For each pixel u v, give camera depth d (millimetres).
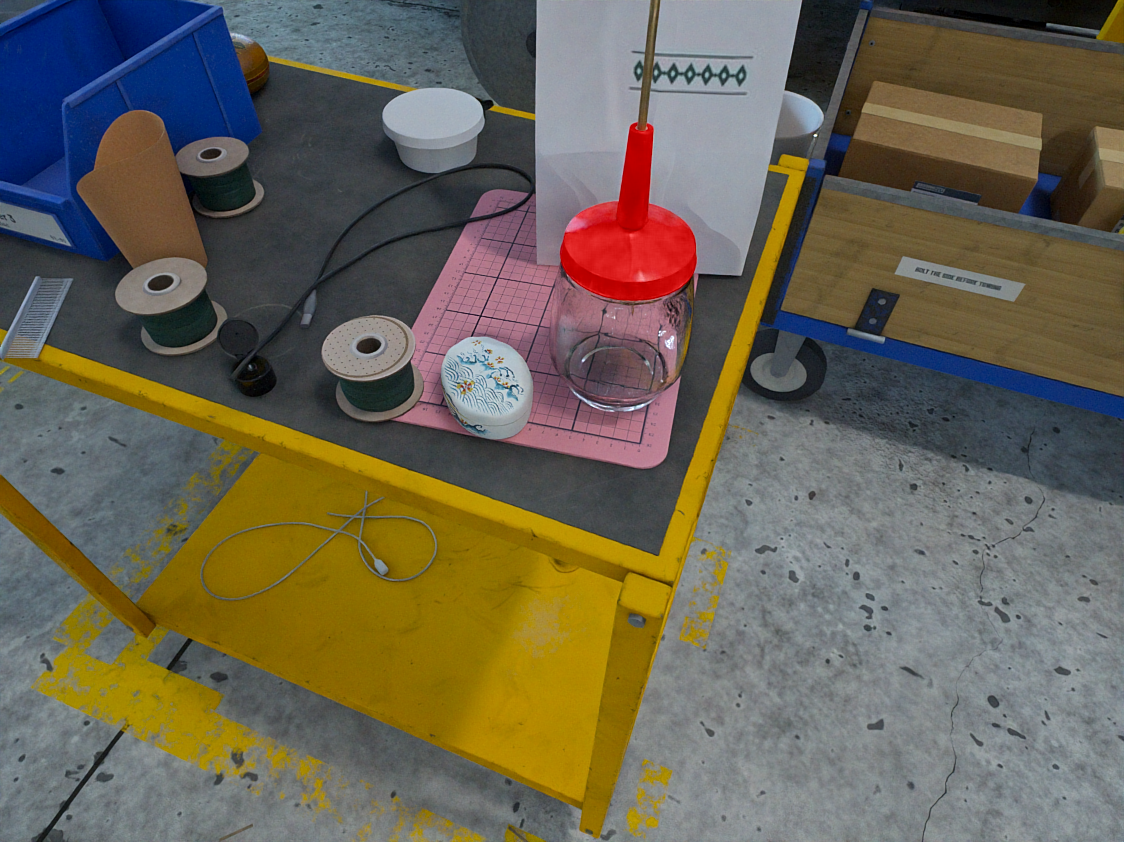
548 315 600
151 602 1160
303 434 522
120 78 605
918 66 1726
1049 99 1679
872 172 1547
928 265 1278
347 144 767
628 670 515
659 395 545
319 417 531
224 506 1275
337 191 713
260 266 639
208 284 623
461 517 494
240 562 1206
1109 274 1177
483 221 680
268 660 1103
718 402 546
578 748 1028
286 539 1235
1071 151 1740
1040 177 1785
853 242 1298
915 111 1588
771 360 1621
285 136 775
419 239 666
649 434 521
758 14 498
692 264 451
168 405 539
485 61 1913
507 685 1083
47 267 633
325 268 635
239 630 1132
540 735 1039
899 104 1607
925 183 1517
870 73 1775
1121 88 1616
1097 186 1480
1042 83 1662
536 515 481
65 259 641
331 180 725
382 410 525
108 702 1255
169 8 702
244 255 648
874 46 1730
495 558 1216
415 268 640
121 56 764
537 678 1090
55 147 723
